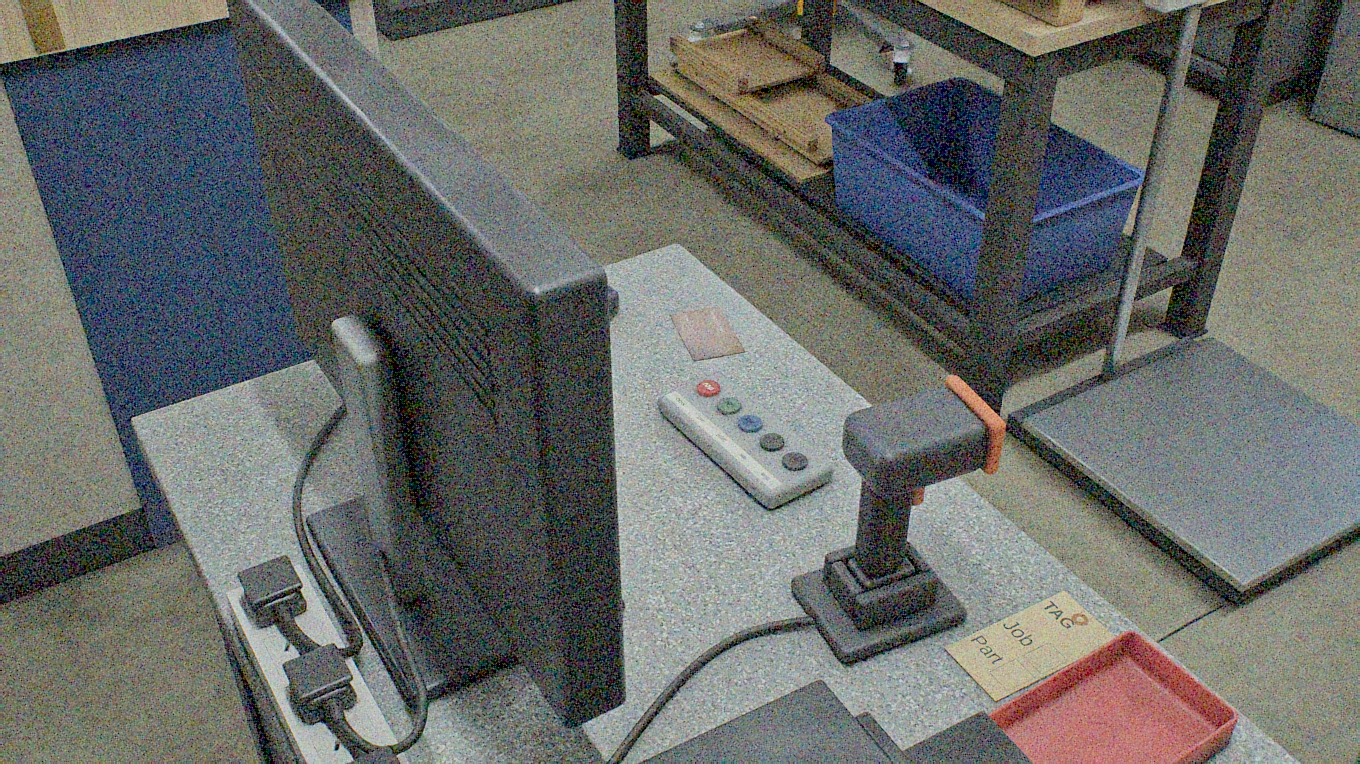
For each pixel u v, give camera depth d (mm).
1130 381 2757
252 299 2323
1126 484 2501
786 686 996
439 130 794
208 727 2156
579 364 692
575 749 951
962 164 3171
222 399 1280
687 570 1093
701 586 1078
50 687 2223
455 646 1008
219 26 2055
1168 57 4118
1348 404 2814
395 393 930
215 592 1076
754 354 1334
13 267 2086
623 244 3350
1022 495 2591
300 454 1214
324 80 856
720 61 3455
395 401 934
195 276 2245
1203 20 2475
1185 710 972
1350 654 2265
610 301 1364
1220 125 2732
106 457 2340
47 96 1975
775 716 820
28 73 1945
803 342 3006
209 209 2197
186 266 2227
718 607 1060
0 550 2324
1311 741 2121
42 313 2148
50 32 1904
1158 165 2500
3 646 2296
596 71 4186
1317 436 2611
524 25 4487
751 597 1068
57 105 1989
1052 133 2905
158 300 2232
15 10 1875
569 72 4182
